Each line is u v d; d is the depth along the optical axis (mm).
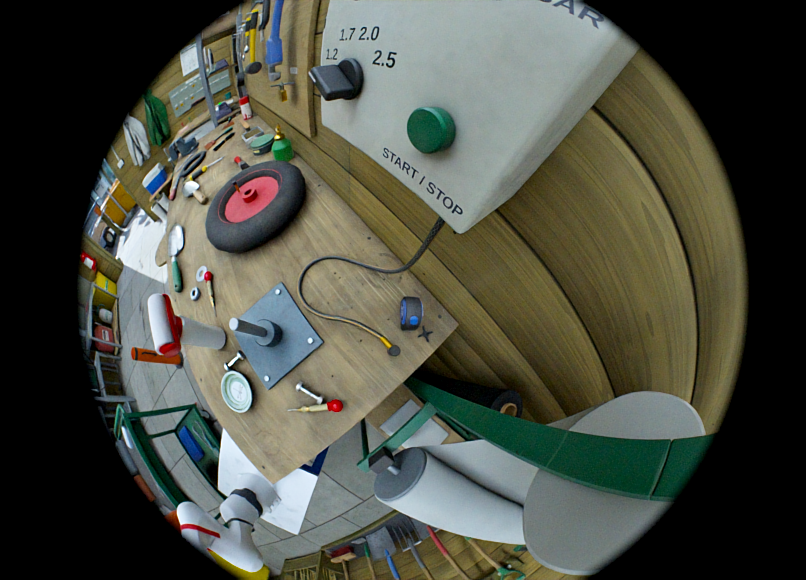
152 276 733
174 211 319
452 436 790
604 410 118
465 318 434
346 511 742
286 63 169
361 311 421
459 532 196
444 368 862
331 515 689
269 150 501
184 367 728
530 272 228
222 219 322
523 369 374
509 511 237
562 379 285
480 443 259
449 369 815
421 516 205
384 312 433
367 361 390
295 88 238
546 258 196
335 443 962
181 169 361
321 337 381
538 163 113
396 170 136
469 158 89
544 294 229
